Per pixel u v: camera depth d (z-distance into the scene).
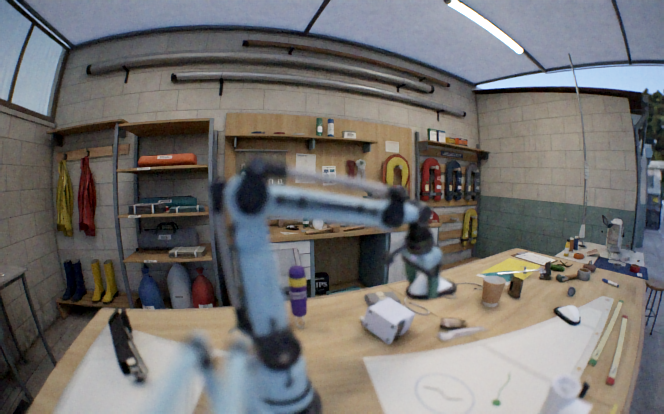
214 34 2.079
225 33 2.123
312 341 0.744
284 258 1.653
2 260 0.640
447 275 1.290
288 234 2.131
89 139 1.678
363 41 2.644
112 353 0.479
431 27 2.083
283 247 2.040
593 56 1.420
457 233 3.573
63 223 1.489
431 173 3.292
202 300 1.882
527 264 1.316
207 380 0.194
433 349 0.666
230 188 0.321
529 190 2.868
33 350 0.725
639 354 0.255
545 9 1.160
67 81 1.411
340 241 2.841
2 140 0.619
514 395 0.395
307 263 2.132
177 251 1.782
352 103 2.760
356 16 2.064
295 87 2.496
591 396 0.260
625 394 0.180
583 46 1.361
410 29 2.199
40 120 1.135
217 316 0.850
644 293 0.521
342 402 0.465
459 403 0.426
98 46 1.518
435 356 0.630
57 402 0.191
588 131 1.896
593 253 1.222
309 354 0.674
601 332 0.468
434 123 3.252
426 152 3.192
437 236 2.673
